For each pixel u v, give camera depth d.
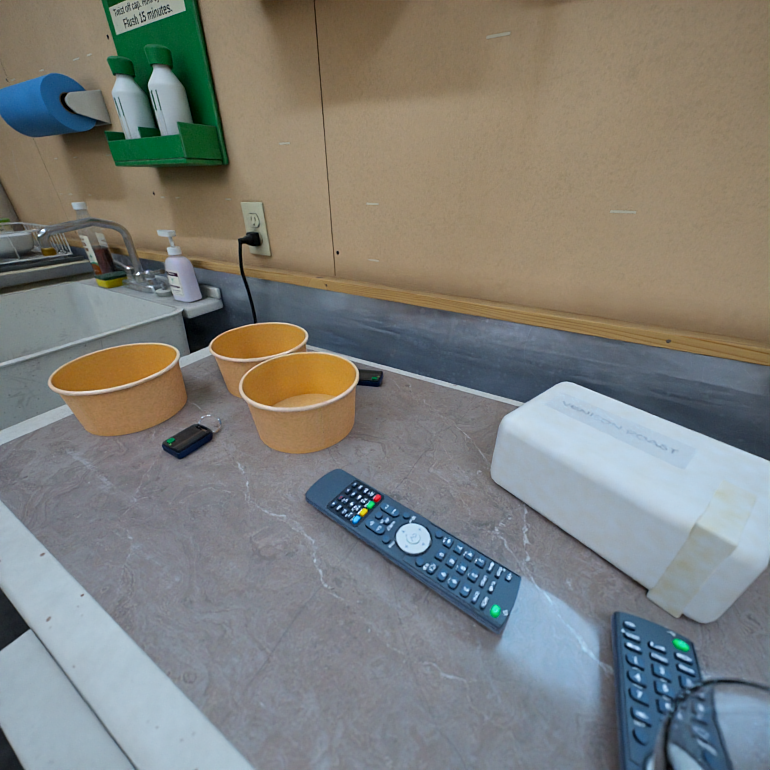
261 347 0.627
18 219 1.490
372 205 0.656
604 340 0.531
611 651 0.248
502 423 0.344
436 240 0.624
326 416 0.408
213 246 0.935
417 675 0.237
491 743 0.208
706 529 0.230
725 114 0.394
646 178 0.450
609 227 0.492
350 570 0.300
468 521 0.343
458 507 0.357
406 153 0.585
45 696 0.238
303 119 0.650
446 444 0.442
